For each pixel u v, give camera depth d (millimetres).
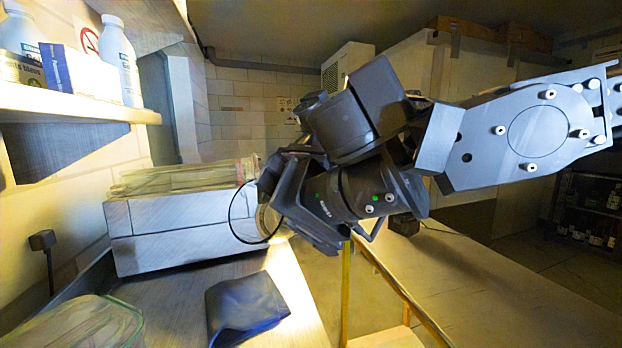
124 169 789
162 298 545
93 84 321
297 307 513
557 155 112
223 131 3003
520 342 393
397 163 140
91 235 601
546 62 2082
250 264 680
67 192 531
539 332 412
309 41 2548
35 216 448
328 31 2297
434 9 1897
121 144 781
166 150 1731
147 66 1480
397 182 140
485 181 120
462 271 592
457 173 122
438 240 759
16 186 415
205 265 678
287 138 3355
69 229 530
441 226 868
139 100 462
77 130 423
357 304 1519
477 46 1711
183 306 519
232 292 526
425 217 143
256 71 3023
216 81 2865
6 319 384
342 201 166
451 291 519
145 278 620
